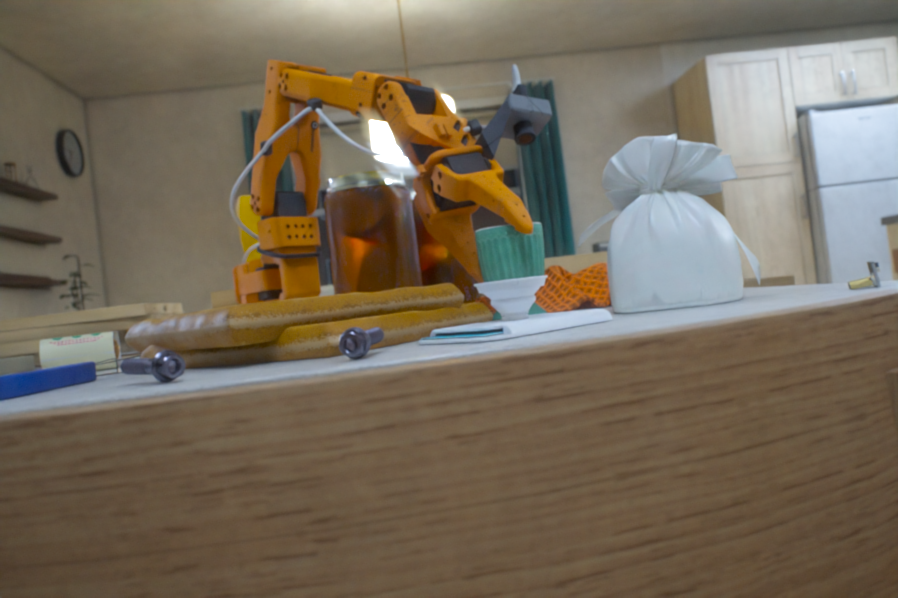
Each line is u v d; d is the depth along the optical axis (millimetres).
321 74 624
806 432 232
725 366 220
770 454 225
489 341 350
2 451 191
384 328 411
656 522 209
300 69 688
